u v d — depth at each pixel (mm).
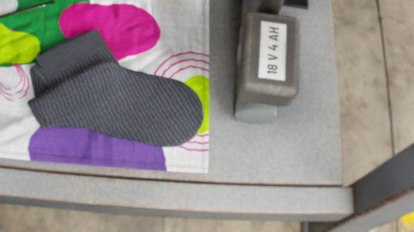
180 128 720
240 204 685
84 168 701
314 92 749
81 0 803
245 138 721
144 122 724
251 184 701
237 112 700
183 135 717
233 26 790
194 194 691
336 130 726
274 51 652
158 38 779
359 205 667
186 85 747
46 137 717
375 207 617
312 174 700
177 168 702
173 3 803
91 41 761
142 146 714
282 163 706
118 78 740
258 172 701
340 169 702
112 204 684
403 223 880
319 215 690
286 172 701
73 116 714
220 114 735
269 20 669
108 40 777
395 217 671
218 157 710
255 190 693
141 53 769
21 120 726
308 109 738
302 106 740
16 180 694
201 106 734
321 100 744
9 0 802
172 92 741
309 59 770
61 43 757
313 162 707
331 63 768
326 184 695
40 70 743
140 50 771
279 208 683
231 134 723
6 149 708
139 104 734
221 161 707
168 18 793
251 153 712
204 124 728
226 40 781
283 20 670
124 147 713
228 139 720
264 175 700
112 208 698
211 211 683
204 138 719
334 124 729
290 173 701
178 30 785
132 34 781
